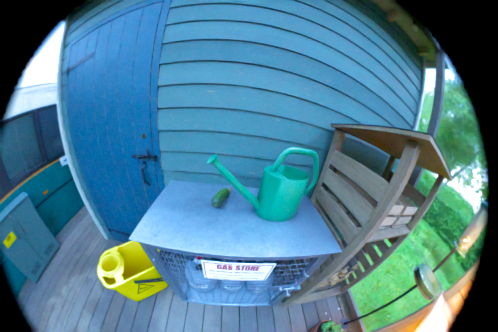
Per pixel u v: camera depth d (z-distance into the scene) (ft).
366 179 1.347
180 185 2.349
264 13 0.972
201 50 1.359
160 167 2.415
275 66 1.524
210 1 0.794
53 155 2.498
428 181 9.437
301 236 1.664
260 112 1.970
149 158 2.300
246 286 3.351
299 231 1.740
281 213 1.771
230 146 2.266
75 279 2.025
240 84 1.702
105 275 1.785
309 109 1.895
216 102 1.854
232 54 1.426
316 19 0.910
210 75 1.608
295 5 0.798
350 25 0.798
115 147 2.094
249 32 1.203
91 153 2.072
